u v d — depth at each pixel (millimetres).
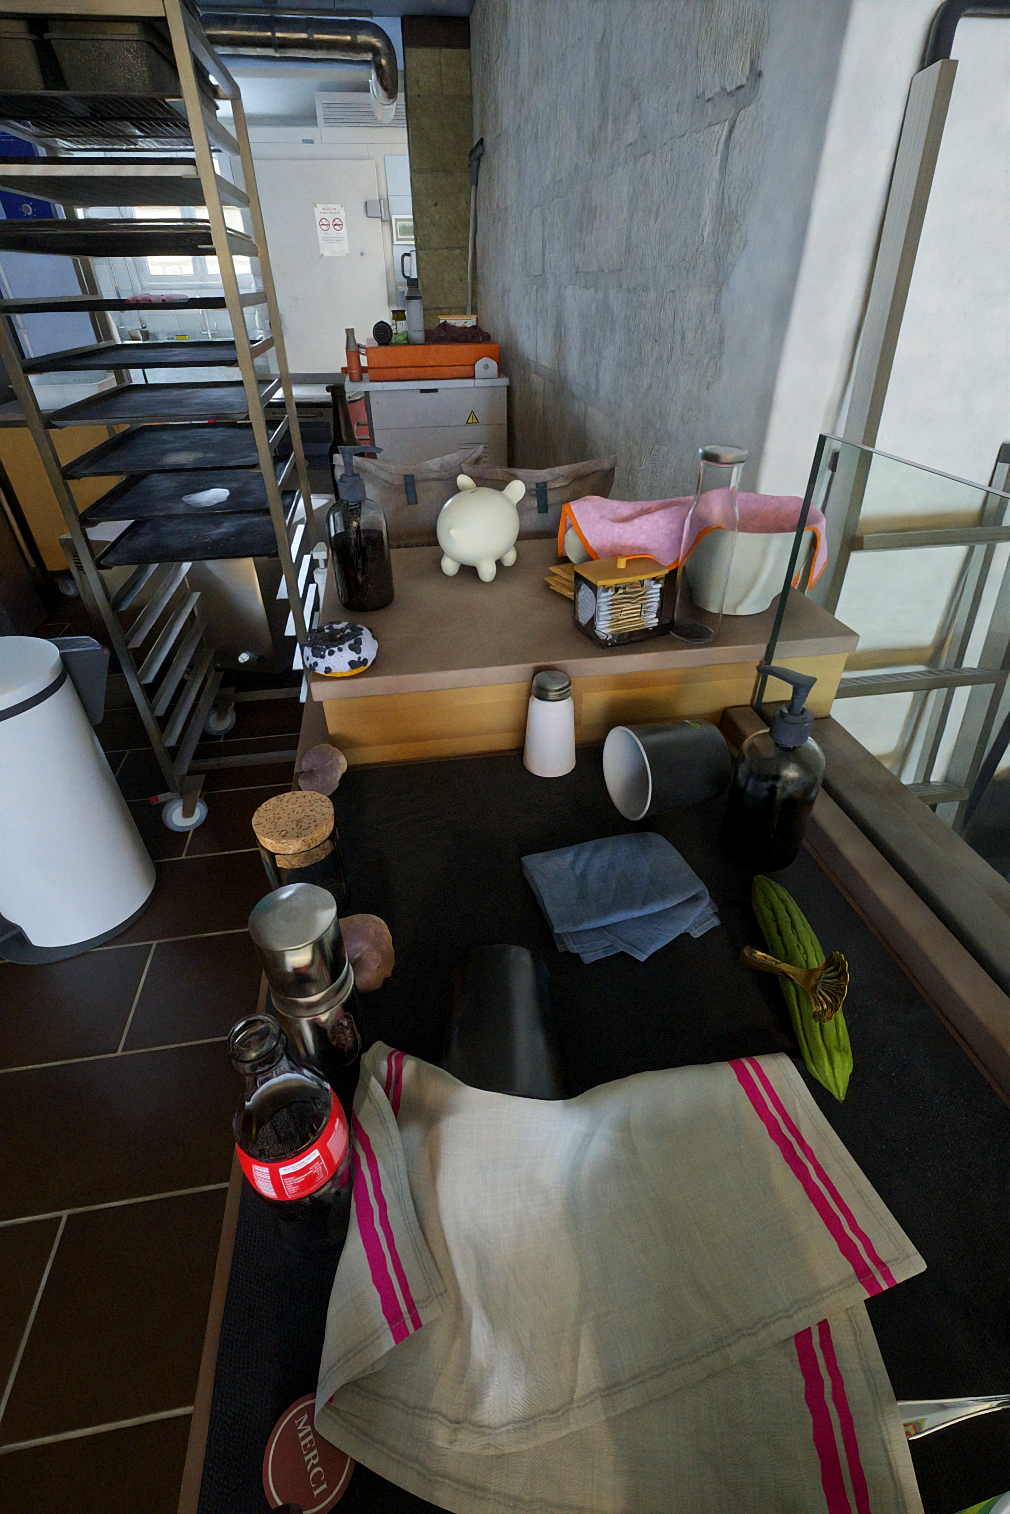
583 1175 391
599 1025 479
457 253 3653
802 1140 411
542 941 540
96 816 1562
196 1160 1254
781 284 962
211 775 2237
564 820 661
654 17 1274
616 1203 384
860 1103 431
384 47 2991
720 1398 318
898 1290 352
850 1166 400
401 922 558
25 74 1108
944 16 762
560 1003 493
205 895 1798
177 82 1265
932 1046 462
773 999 494
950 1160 403
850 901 572
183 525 1796
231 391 1750
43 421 1360
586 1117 374
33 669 1384
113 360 1479
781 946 494
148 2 1057
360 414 3734
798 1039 449
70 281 3458
